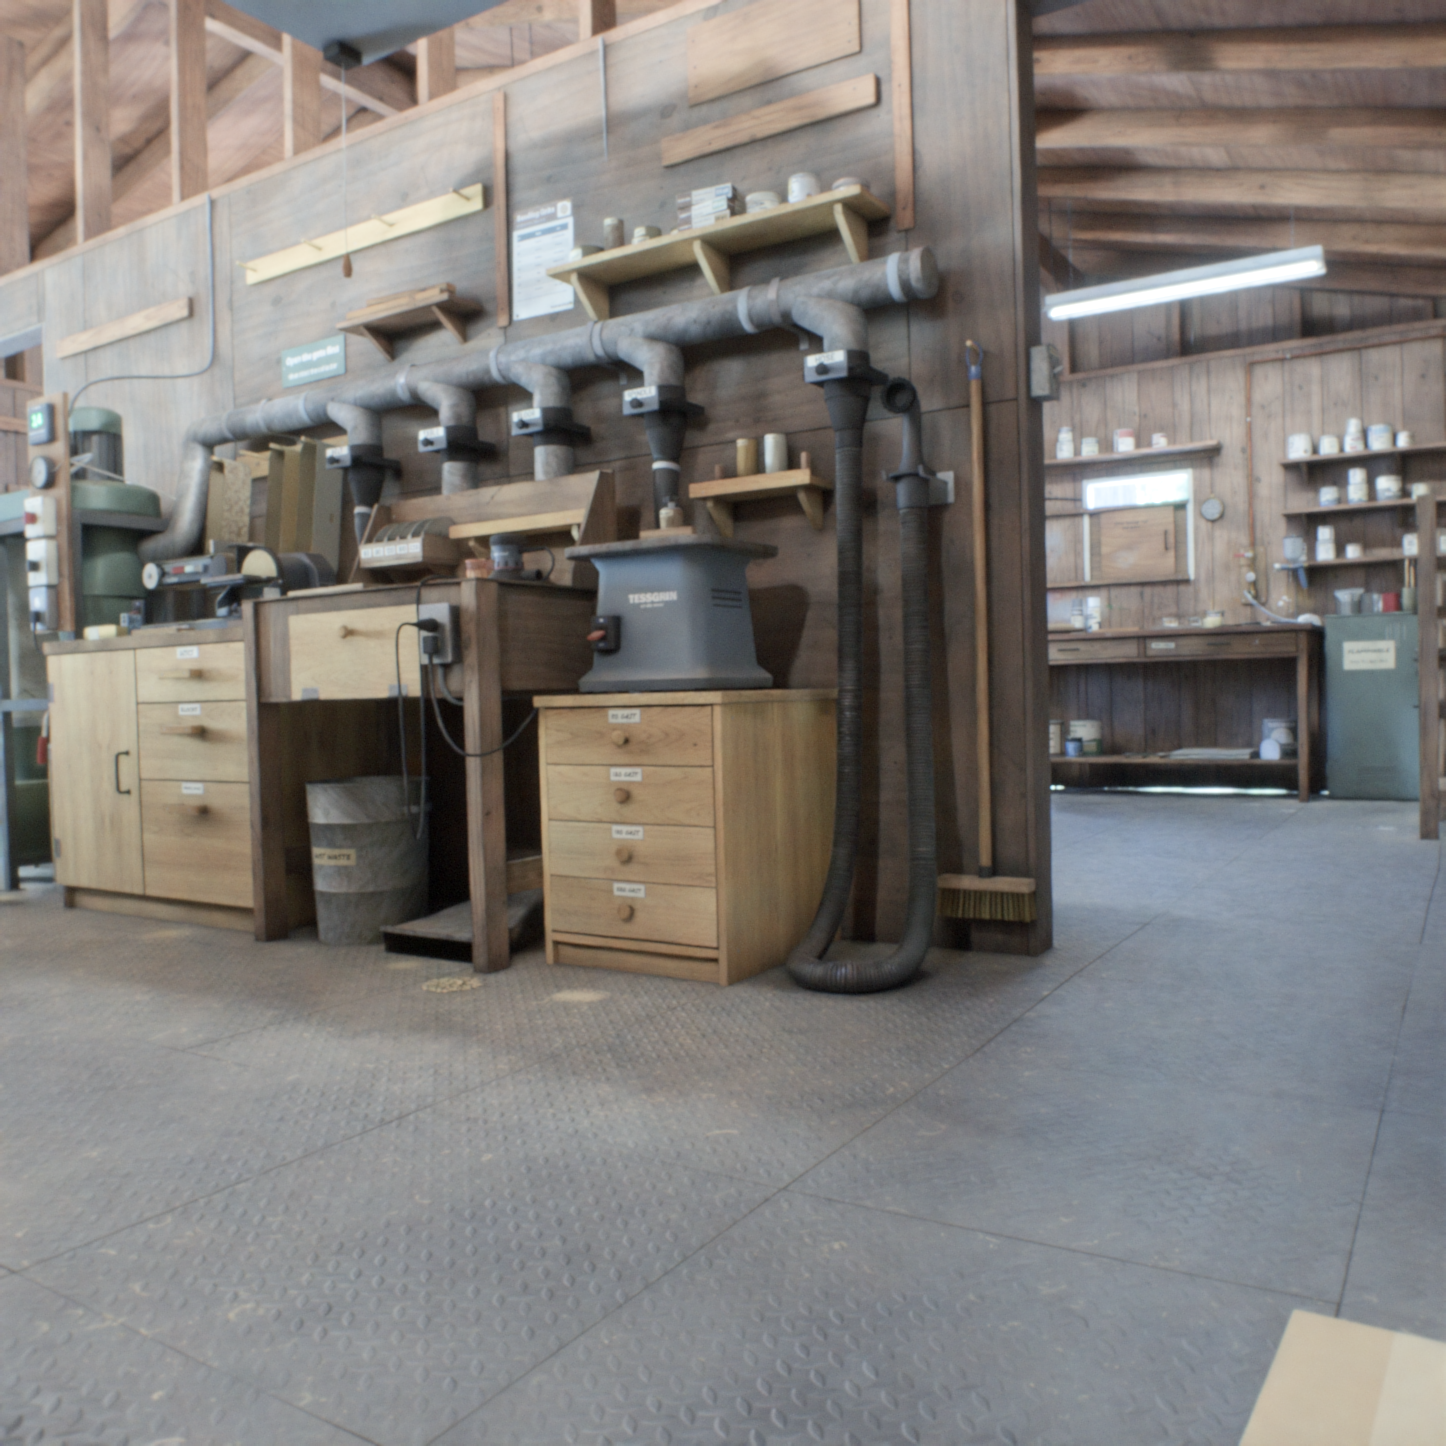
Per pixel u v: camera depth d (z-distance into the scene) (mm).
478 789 2631
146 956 2900
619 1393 1031
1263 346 6342
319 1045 2115
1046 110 4892
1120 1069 1871
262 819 3034
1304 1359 751
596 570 2966
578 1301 1194
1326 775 5886
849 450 2722
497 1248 1314
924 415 2754
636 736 2571
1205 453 6501
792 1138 1622
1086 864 4014
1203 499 6536
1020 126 2620
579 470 3286
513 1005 2366
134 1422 996
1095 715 6892
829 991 2401
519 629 2752
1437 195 4732
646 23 3116
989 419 2674
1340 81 4122
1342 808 5492
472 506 3276
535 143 3326
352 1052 2069
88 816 3519
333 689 2856
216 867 3201
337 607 2866
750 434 2998
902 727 2813
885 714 2835
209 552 3932
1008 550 2663
